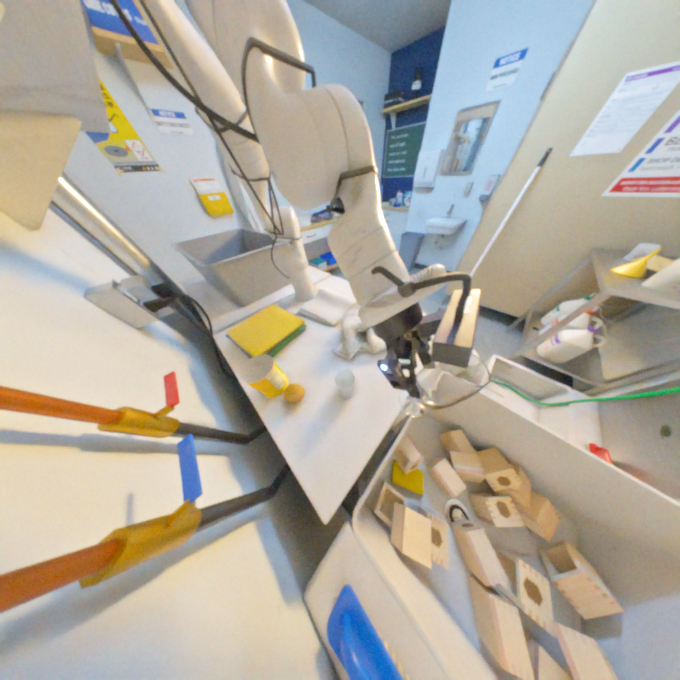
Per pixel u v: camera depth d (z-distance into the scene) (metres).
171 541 0.138
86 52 0.169
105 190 1.143
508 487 0.460
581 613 0.345
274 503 0.362
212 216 1.599
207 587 0.167
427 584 0.401
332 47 1.618
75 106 0.273
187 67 0.201
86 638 0.102
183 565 0.163
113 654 0.105
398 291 0.132
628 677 0.293
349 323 0.481
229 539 0.221
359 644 0.201
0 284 0.208
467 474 0.485
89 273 0.398
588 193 1.018
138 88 1.027
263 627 0.182
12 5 0.123
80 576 0.096
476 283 1.726
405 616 0.231
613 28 0.749
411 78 2.031
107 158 1.092
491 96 1.503
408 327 0.182
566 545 0.405
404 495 0.526
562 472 0.413
